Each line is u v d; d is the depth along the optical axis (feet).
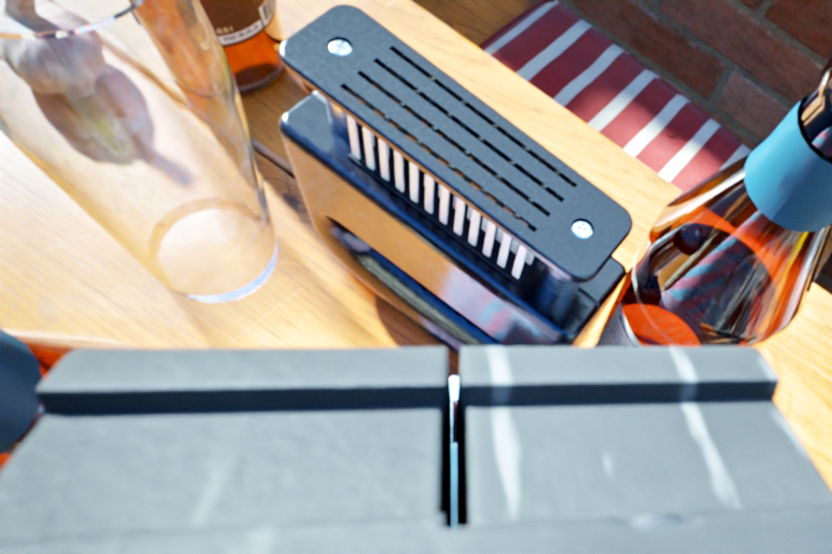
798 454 0.164
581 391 0.169
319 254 1.239
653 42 3.101
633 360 0.179
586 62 2.689
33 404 0.461
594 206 0.791
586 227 0.780
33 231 1.132
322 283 1.221
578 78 2.634
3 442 0.448
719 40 2.909
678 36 3.003
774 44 2.781
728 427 0.170
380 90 0.778
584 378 0.169
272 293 1.193
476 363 0.168
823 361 1.425
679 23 2.954
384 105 0.763
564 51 2.664
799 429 1.353
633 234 1.422
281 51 0.752
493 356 0.172
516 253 0.884
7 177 1.153
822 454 1.346
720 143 2.677
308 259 1.231
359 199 0.887
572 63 2.668
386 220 0.890
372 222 0.926
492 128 0.791
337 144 0.876
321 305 1.207
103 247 1.151
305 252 1.234
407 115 0.766
